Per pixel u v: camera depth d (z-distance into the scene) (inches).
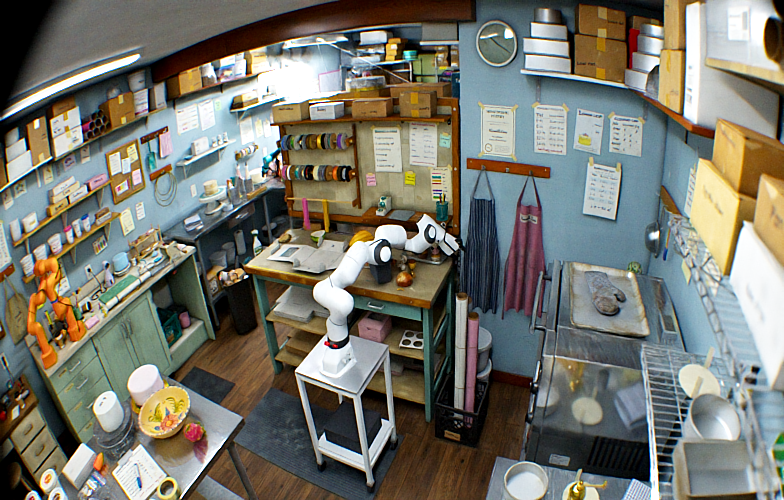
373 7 84.66
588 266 68.92
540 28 70.58
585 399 52.72
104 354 94.47
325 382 81.87
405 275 98.34
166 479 52.05
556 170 91.67
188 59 109.30
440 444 105.68
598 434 54.31
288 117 108.13
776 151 18.52
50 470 43.96
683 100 34.41
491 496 52.51
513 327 114.20
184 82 125.66
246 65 160.36
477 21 83.11
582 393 52.51
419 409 116.48
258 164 191.37
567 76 72.31
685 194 62.87
